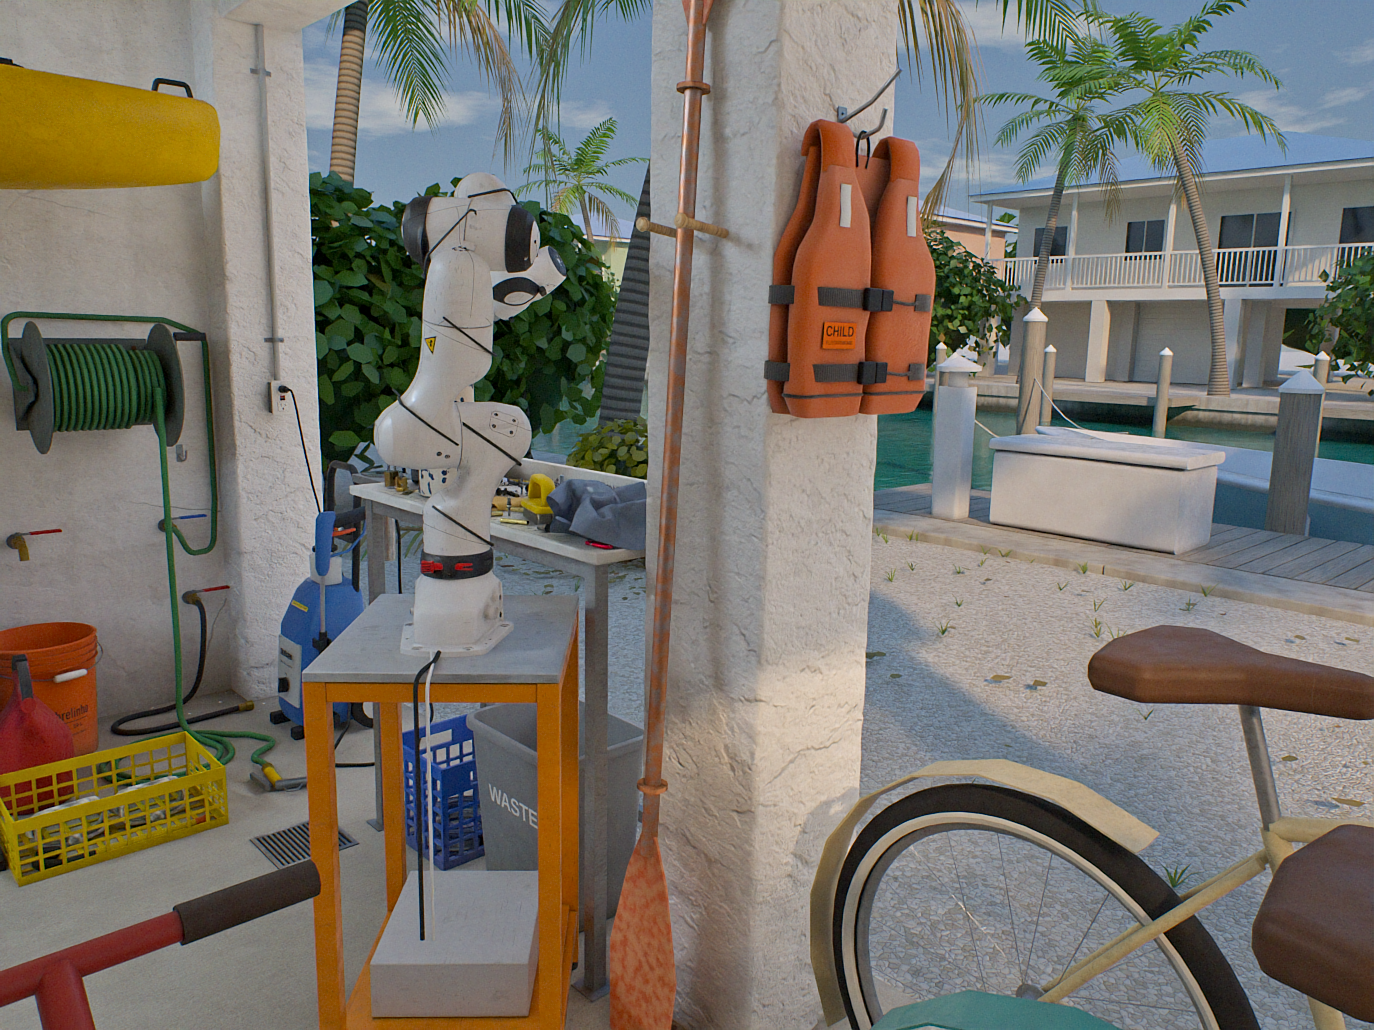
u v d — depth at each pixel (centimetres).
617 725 231.7
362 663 155.0
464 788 244.8
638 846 177.2
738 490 165.8
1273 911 67.1
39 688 290.1
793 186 156.0
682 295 161.8
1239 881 117.7
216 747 309.9
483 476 165.7
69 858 241.5
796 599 170.2
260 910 87.3
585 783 194.7
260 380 338.6
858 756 189.1
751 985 176.8
